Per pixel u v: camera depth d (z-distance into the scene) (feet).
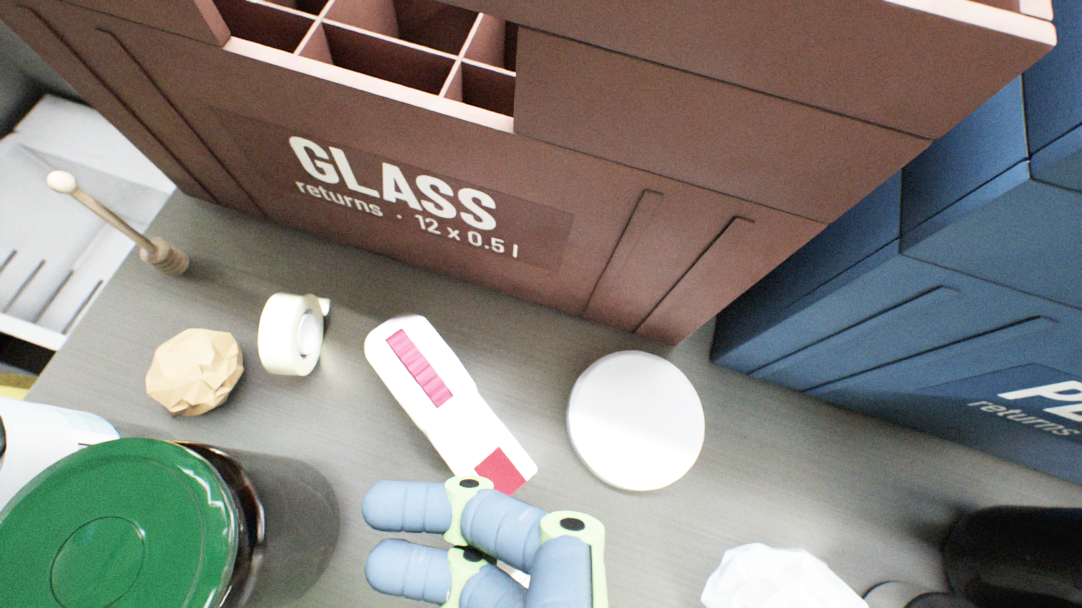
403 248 1.132
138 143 1.047
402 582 0.429
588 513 1.054
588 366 1.173
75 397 1.075
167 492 0.579
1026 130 0.500
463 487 0.460
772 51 0.449
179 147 1.005
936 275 0.640
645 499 1.072
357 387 1.121
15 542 0.551
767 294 0.979
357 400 1.110
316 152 0.856
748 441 1.132
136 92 0.857
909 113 0.464
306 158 0.886
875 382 0.981
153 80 0.806
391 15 1.301
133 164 3.389
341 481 1.047
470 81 1.049
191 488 0.578
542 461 1.087
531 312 1.215
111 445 0.593
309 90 0.706
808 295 0.818
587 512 1.055
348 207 1.019
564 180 0.718
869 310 0.760
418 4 1.278
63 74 0.877
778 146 0.545
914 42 0.406
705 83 0.501
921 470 1.133
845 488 1.107
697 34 0.456
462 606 0.415
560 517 0.406
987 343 0.732
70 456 0.587
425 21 1.320
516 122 0.637
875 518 1.088
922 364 0.858
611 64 0.514
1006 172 0.503
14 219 3.544
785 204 0.625
